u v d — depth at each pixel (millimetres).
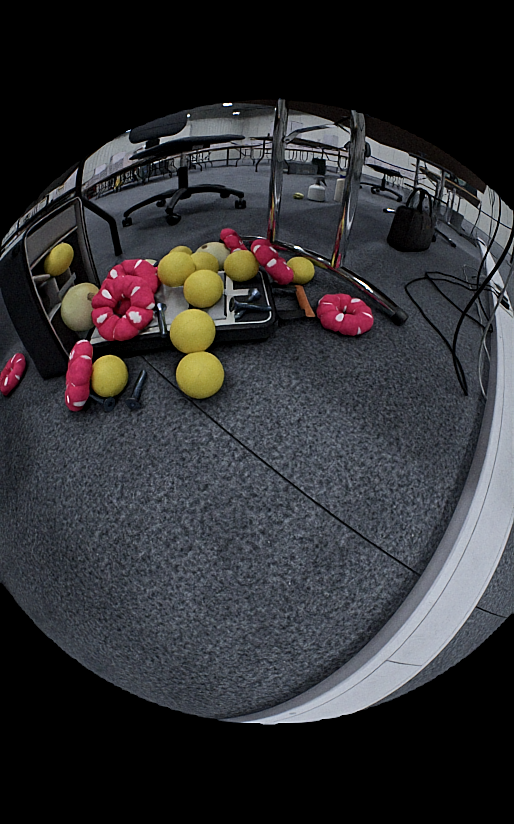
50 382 385
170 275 363
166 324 391
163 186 1931
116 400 370
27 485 275
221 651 196
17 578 161
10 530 218
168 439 341
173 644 193
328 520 294
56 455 312
